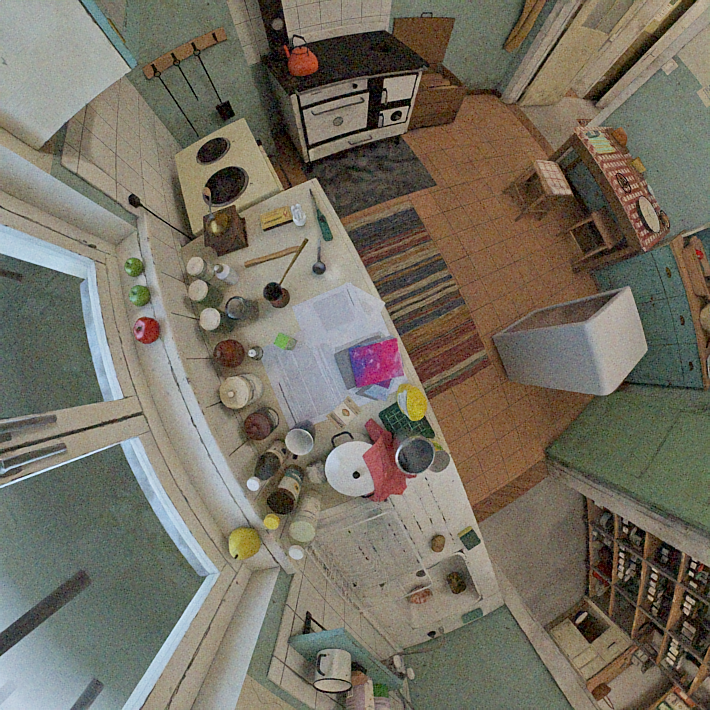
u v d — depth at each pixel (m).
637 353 0.777
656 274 1.016
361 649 0.330
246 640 0.286
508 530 1.598
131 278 0.549
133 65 0.203
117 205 0.475
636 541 1.005
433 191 1.698
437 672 0.547
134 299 0.499
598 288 1.666
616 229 1.242
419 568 0.722
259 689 0.198
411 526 0.754
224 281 0.741
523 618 0.611
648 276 1.091
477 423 1.634
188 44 0.557
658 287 1.033
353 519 0.755
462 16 0.862
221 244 0.726
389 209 1.683
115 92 0.463
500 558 1.586
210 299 0.781
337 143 1.450
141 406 0.487
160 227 0.687
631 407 1.197
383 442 0.691
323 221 0.764
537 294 1.671
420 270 1.667
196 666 0.201
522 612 0.642
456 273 1.673
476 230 1.687
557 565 1.572
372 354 0.746
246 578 0.484
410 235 1.677
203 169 0.793
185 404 0.539
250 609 0.377
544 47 0.978
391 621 0.732
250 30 0.733
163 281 0.623
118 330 0.494
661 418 0.896
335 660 0.294
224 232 0.686
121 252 0.552
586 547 1.576
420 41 1.070
